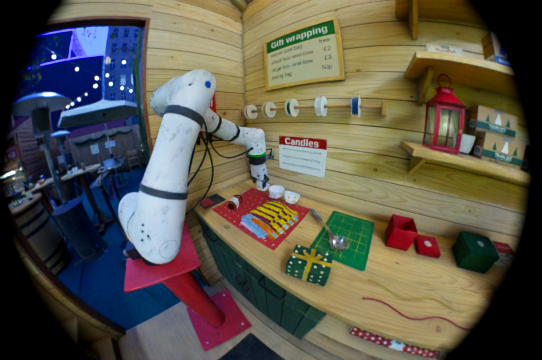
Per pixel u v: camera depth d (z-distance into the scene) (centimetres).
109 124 588.7
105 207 192.5
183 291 42.8
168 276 31.7
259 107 88.6
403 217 41.4
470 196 23.1
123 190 274.7
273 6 56.7
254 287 56.9
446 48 16.0
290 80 67.6
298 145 77.3
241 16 72.5
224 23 66.0
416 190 41.6
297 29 53.8
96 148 328.9
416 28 20.6
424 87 26.0
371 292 25.7
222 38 69.2
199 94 29.3
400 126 41.7
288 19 55.5
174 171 26.7
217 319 60.8
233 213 70.7
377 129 48.7
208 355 40.7
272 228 53.9
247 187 99.8
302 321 38.4
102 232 124.3
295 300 35.9
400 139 43.0
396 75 36.4
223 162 92.8
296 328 45.1
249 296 72.0
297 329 44.9
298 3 47.8
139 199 22.9
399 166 45.5
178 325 57.3
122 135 407.4
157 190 23.5
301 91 66.9
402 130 41.5
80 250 70.3
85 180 117.6
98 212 134.4
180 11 44.3
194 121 29.6
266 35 67.8
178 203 27.2
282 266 40.5
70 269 51.8
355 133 55.7
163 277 30.9
